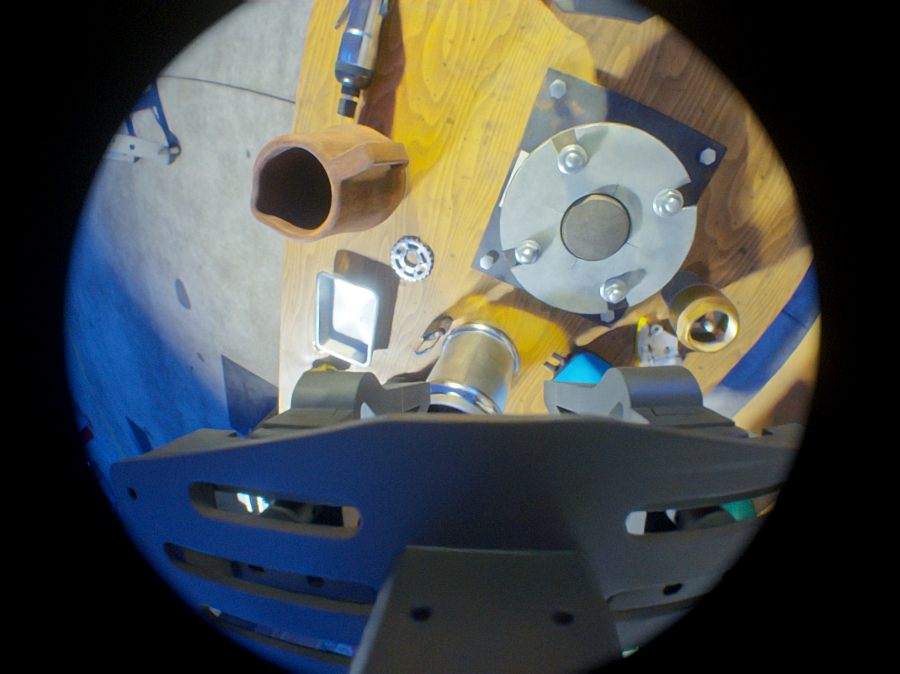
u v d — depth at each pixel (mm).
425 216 469
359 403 89
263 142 1421
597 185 292
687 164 331
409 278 521
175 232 1888
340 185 306
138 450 4532
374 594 63
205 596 52
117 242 2165
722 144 316
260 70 1260
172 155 1541
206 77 1340
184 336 2394
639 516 70
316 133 318
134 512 53
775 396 305
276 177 345
